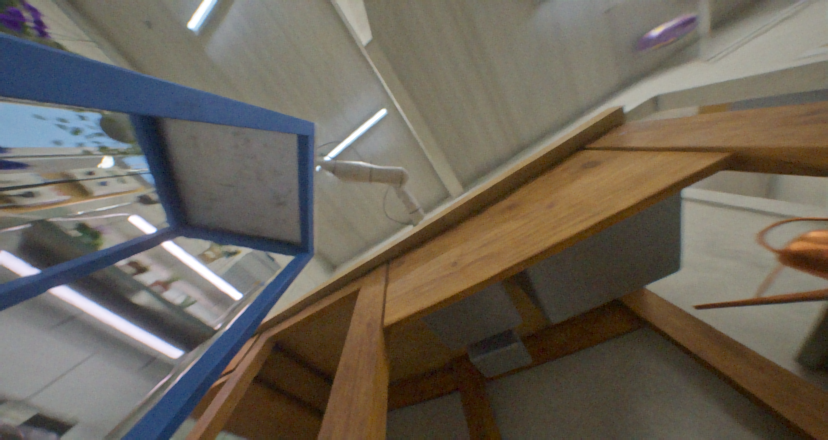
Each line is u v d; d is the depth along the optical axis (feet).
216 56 5.618
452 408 2.066
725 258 1.653
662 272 1.096
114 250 1.091
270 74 5.843
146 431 0.509
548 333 2.010
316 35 5.417
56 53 0.261
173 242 3.765
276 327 1.948
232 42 5.471
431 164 7.066
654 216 0.931
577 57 5.555
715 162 0.631
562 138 1.267
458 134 6.601
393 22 5.283
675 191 0.676
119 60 5.436
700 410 1.179
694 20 4.258
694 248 1.851
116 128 3.200
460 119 6.392
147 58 5.612
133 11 5.109
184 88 0.443
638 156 0.870
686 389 1.275
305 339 2.185
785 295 1.066
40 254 2.372
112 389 2.711
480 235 1.160
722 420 1.106
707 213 2.003
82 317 2.821
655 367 1.441
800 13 3.477
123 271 2.657
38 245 2.321
